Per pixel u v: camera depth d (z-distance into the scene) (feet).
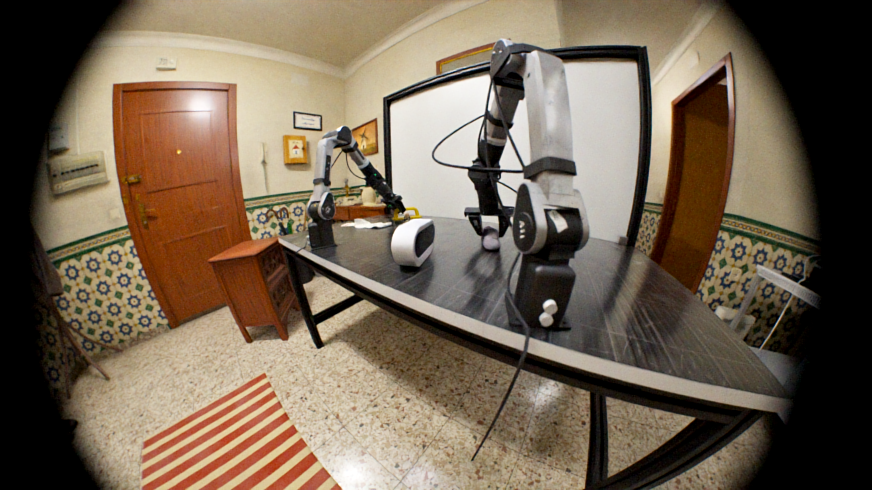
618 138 1.690
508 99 0.883
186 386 1.845
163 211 2.647
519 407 2.257
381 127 5.580
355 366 3.119
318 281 6.378
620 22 1.824
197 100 2.523
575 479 1.148
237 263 2.748
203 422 1.437
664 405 0.374
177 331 3.003
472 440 1.895
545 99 0.550
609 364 0.503
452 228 2.755
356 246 1.979
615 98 1.505
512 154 2.693
